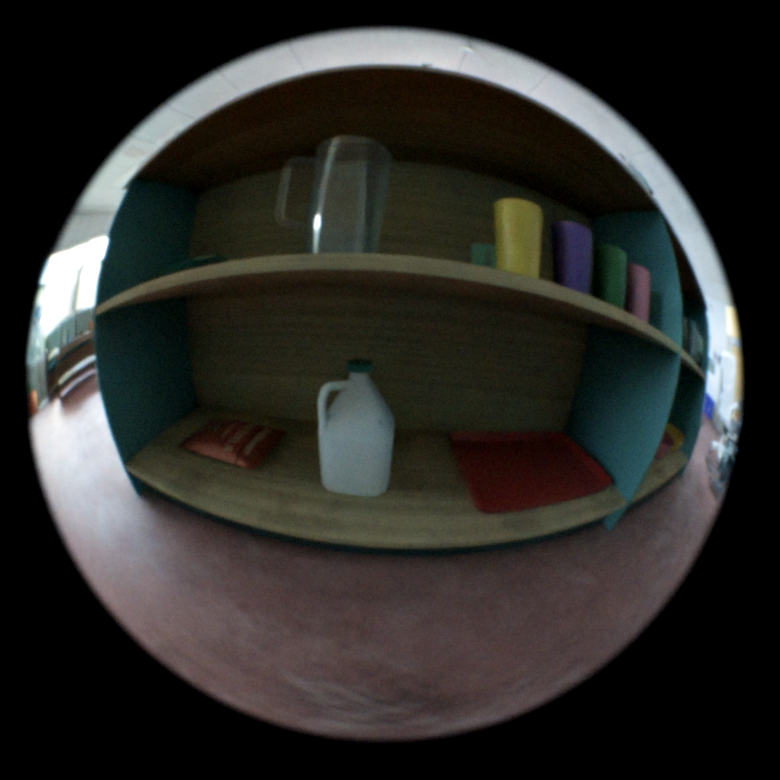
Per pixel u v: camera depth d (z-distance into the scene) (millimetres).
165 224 405
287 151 405
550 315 621
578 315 406
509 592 327
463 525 401
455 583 369
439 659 204
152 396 512
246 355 683
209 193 501
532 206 246
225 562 346
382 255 232
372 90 183
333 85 152
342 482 454
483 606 308
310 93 168
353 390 439
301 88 140
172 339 586
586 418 624
